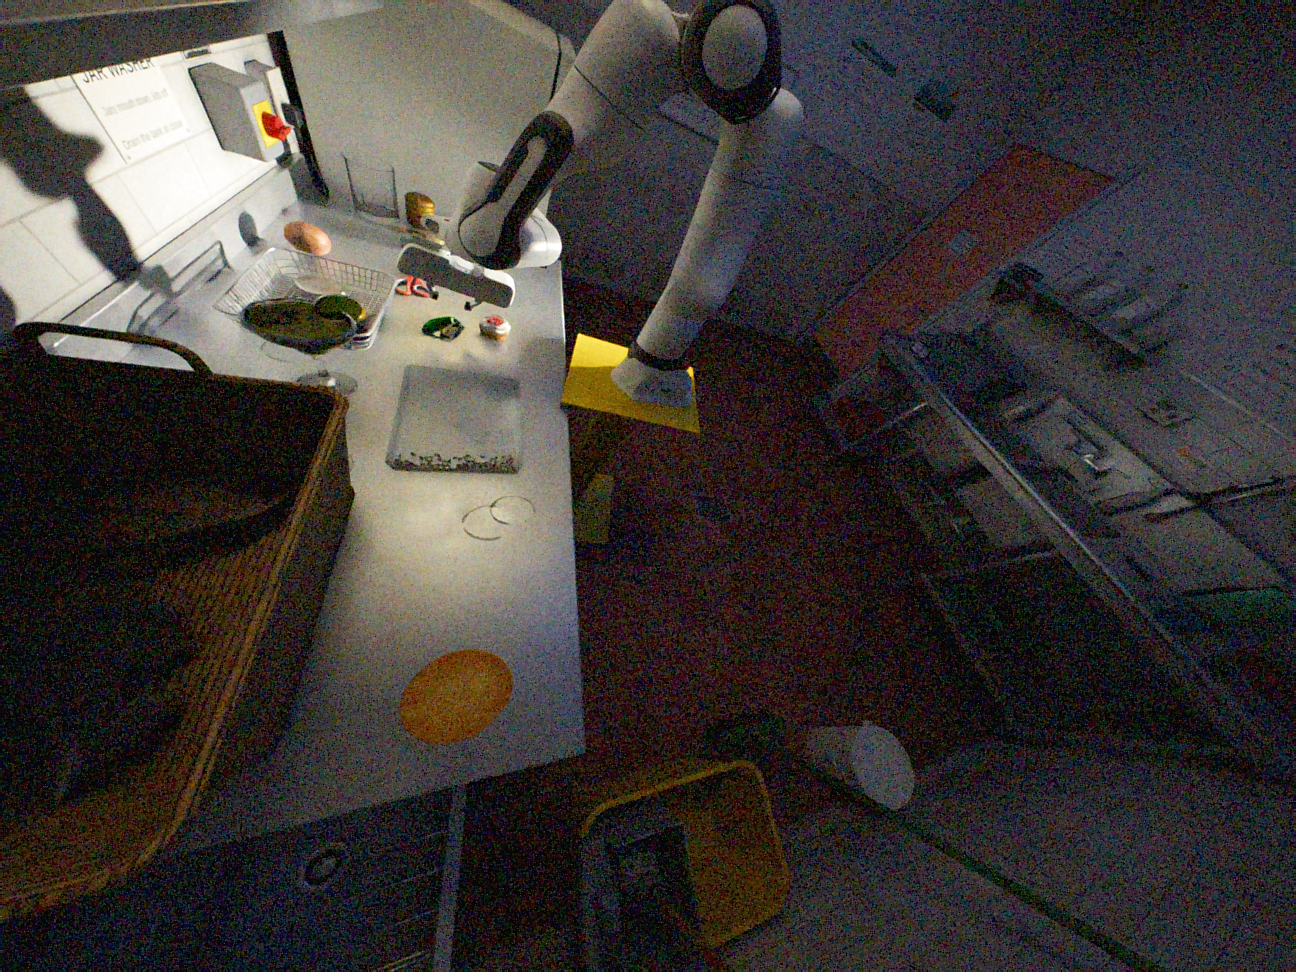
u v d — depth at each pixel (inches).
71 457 16.66
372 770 15.73
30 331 12.11
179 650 14.86
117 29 10.08
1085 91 84.75
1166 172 72.70
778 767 52.70
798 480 97.28
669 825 31.18
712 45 15.79
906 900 33.31
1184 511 65.32
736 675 58.61
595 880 28.85
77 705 12.63
